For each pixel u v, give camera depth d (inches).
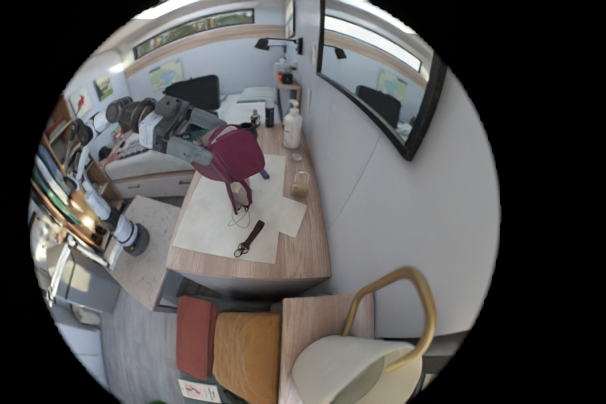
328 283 15.53
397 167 6.06
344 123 11.65
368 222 9.19
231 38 41.51
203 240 17.18
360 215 10.29
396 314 4.97
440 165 3.15
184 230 17.84
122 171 45.69
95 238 42.82
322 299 7.59
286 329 6.82
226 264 15.81
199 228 17.98
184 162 45.18
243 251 16.35
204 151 8.67
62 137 17.97
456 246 2.39
